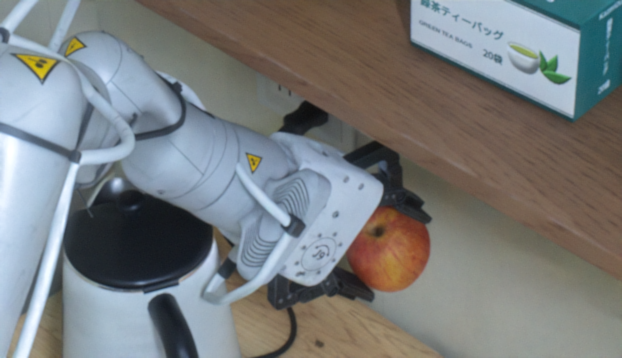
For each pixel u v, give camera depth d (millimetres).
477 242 1395
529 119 1059
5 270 781
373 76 1109
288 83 1129
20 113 780
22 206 781
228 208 1194
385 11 1170
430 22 1109
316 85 1106
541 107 1066
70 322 1331
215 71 1591
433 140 1049
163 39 1638
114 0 1677
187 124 1148
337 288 1320
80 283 1296
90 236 1311
